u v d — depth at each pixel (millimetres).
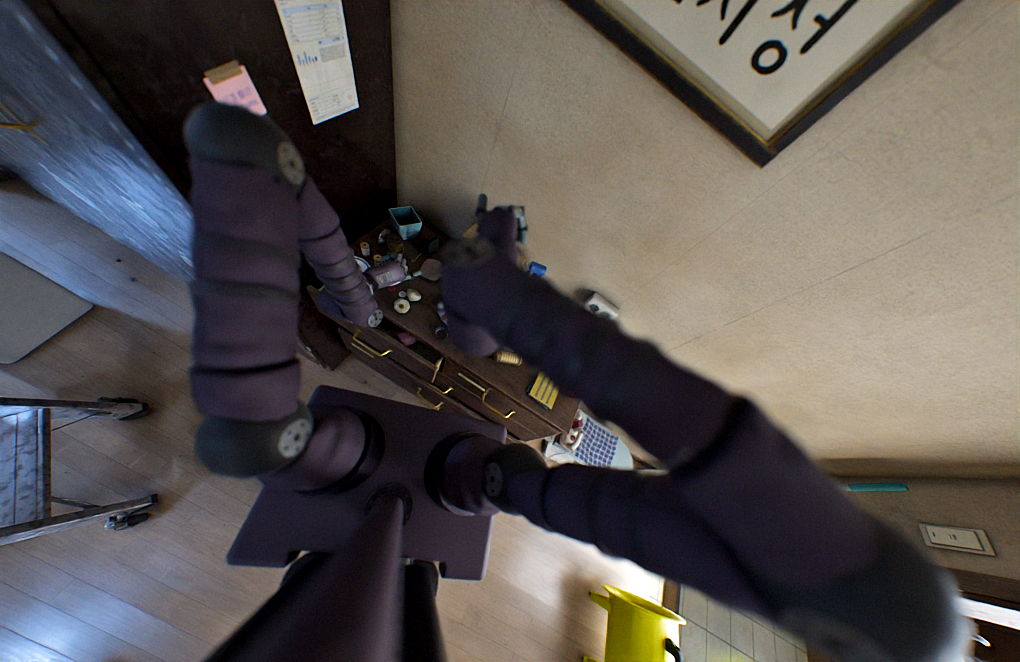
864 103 444
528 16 542
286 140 307
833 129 478
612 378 180
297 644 75
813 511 144
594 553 1560
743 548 166
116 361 1164
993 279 525
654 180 651
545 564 1444
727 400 164
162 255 1036
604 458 1607
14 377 1042
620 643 1182
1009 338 578
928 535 866
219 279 279
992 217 472
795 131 485
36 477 793
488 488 423
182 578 990
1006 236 480
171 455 1108
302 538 449
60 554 918
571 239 867
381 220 1057
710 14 439
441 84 702
